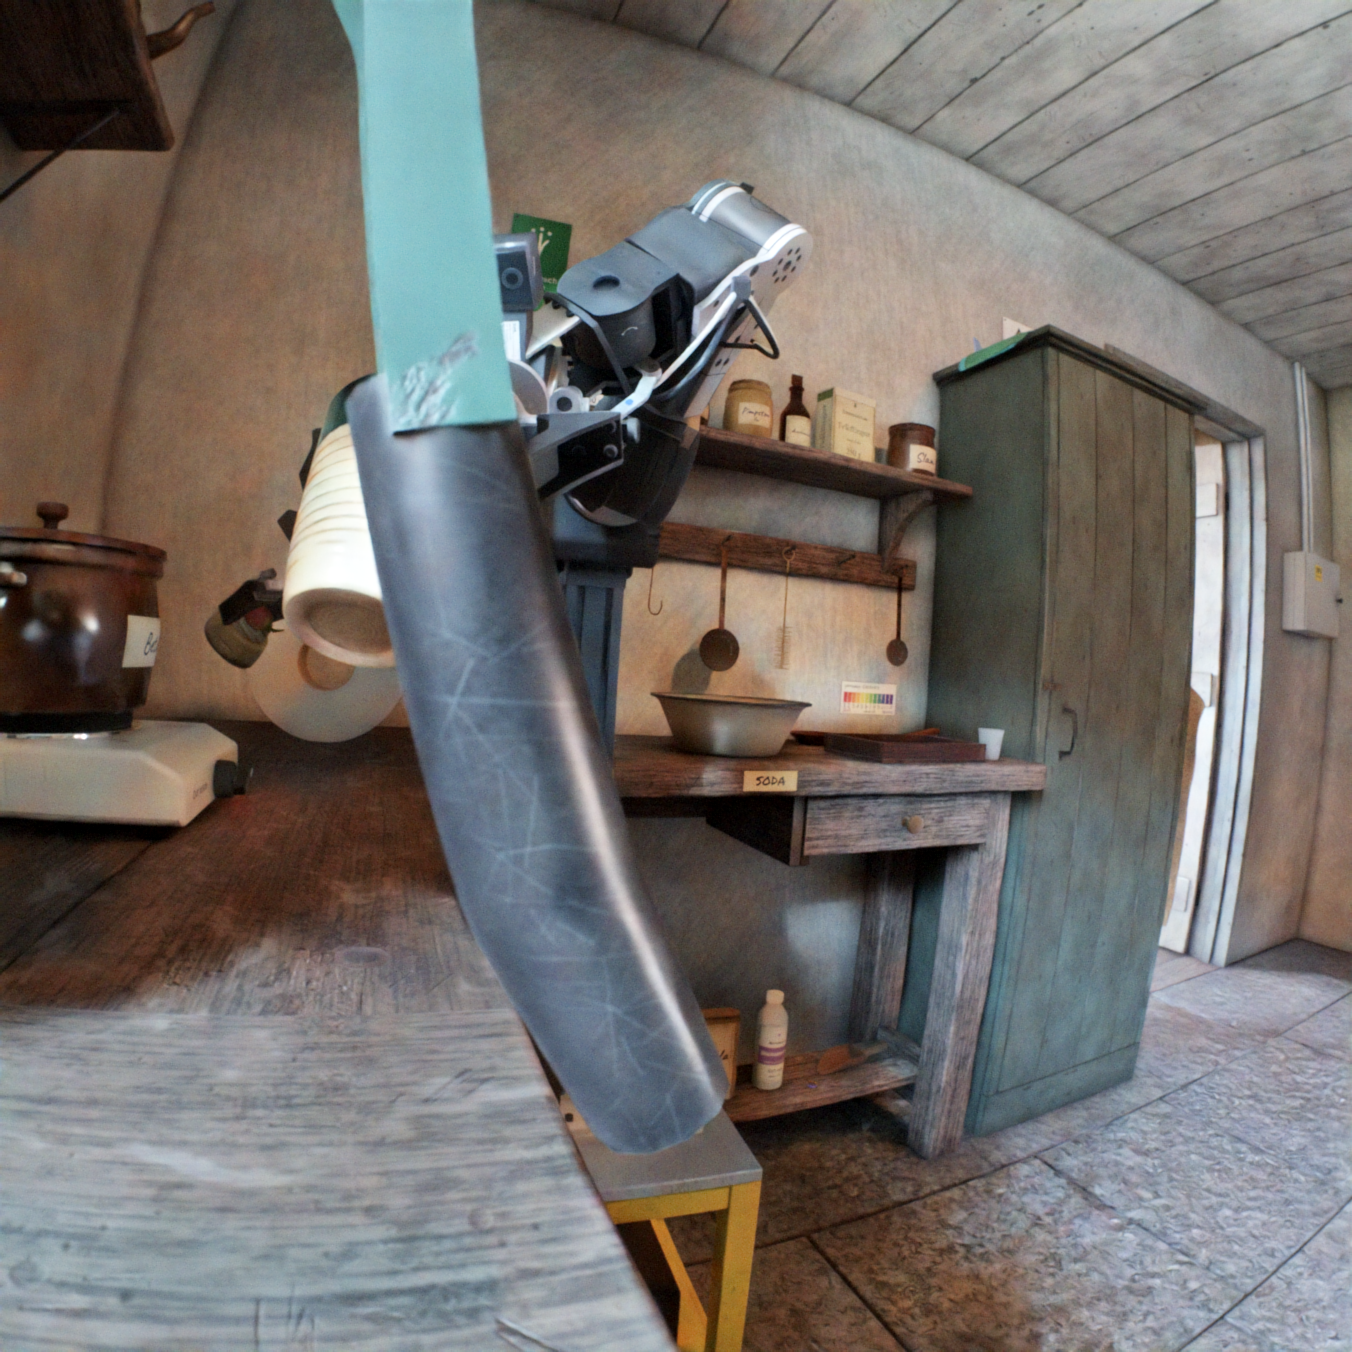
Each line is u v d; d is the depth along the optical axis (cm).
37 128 51.9
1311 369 254.0
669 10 132.1
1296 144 135.5
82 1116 14.6
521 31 129.1
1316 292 199.1
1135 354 207.8
